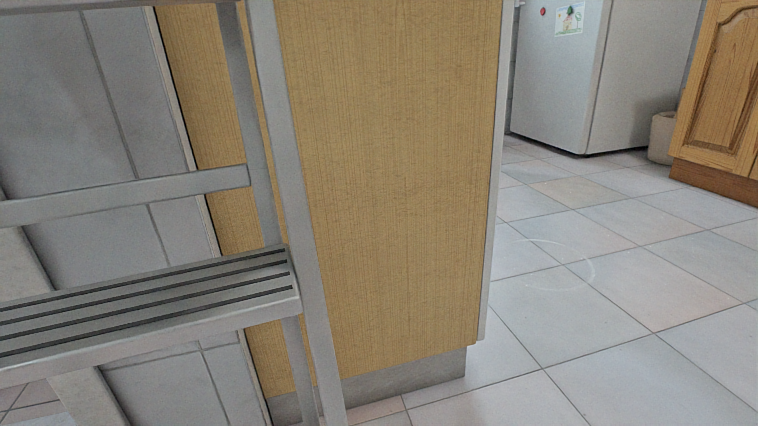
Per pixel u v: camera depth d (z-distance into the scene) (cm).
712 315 87.5
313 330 30.8
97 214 41.5
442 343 70.7
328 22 43.0
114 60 36.1
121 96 37.5
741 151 135.5
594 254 116.0
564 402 69.6
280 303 26.7
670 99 200.9
